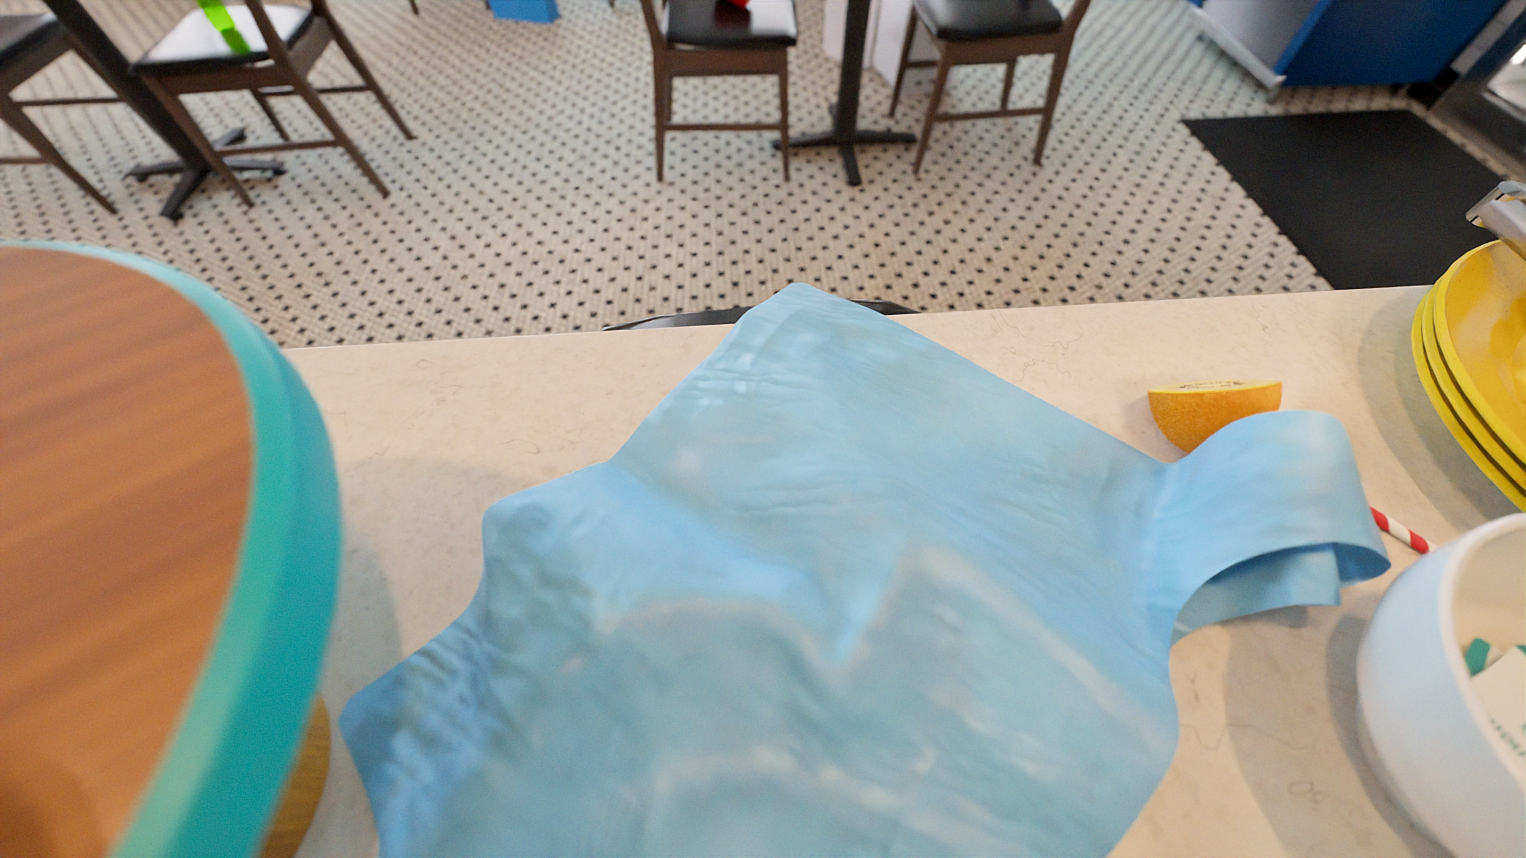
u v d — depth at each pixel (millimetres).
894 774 220
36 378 136
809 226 1869
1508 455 263
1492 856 162
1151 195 1941
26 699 96
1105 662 215
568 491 261
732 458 293
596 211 1929
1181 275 1716
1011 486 282
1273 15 2164
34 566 109
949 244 1810
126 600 105
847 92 1944
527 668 211
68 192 2029
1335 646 247
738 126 1856
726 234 1851
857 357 333
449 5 2915
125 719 94
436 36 2712
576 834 206
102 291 153
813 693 223
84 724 94
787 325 344
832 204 1935
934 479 280
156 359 139
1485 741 158
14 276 157
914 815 213
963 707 222
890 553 235
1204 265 1740
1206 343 346
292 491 122
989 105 2290
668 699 226
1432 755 171
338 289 1727
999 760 212
